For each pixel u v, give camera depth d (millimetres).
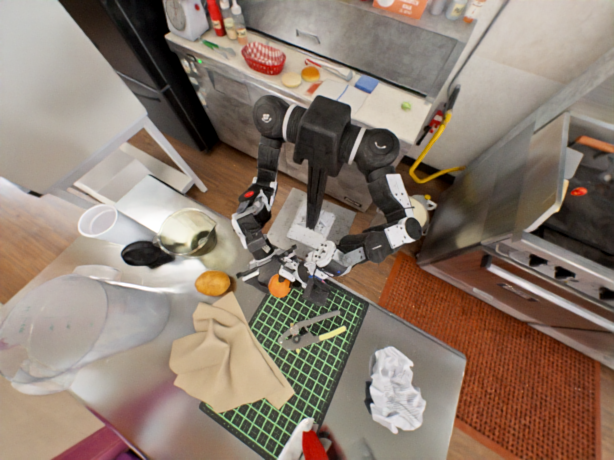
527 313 1194
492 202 999
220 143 2011
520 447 1209
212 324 521
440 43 953
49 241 1585
